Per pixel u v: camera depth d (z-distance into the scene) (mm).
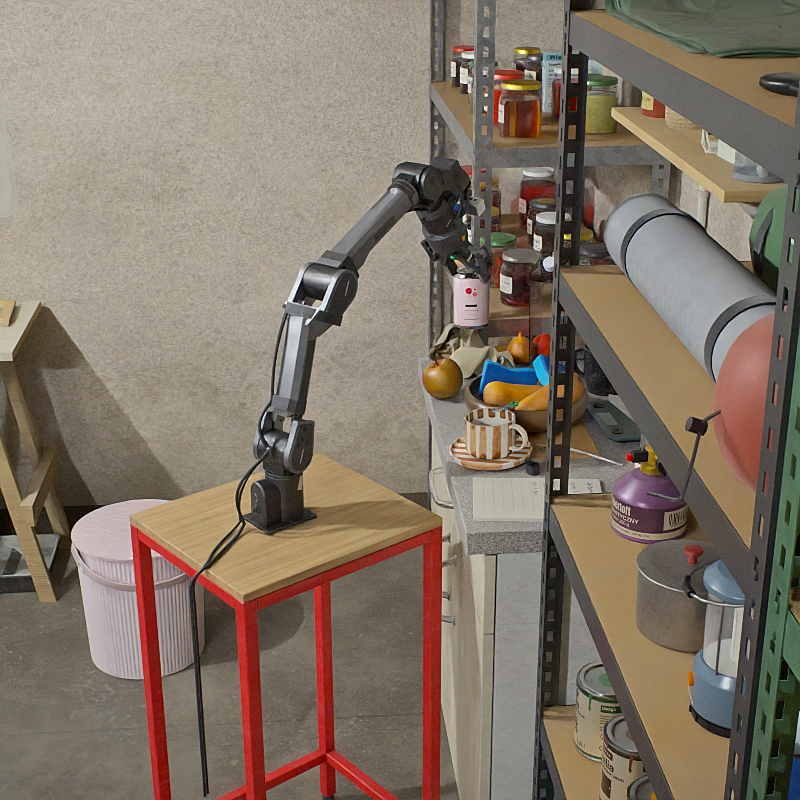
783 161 1005
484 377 2491
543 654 2146
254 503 2244
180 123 3524
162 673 3236
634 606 1734
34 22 3401
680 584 1608
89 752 2969
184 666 3269
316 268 2220
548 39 3522
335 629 3441
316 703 3139
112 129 3516
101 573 3125
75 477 3873
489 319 2823
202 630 3322
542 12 3495
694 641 1623
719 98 1150
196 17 3429
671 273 1566
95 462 3861
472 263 2501
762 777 1094
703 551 1680
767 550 1066
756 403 1126
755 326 1169
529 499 2171
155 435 3845
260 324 3747
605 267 1898
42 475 3602
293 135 3560
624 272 1768
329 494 2362
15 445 3821
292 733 3031
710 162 2134
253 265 3683
